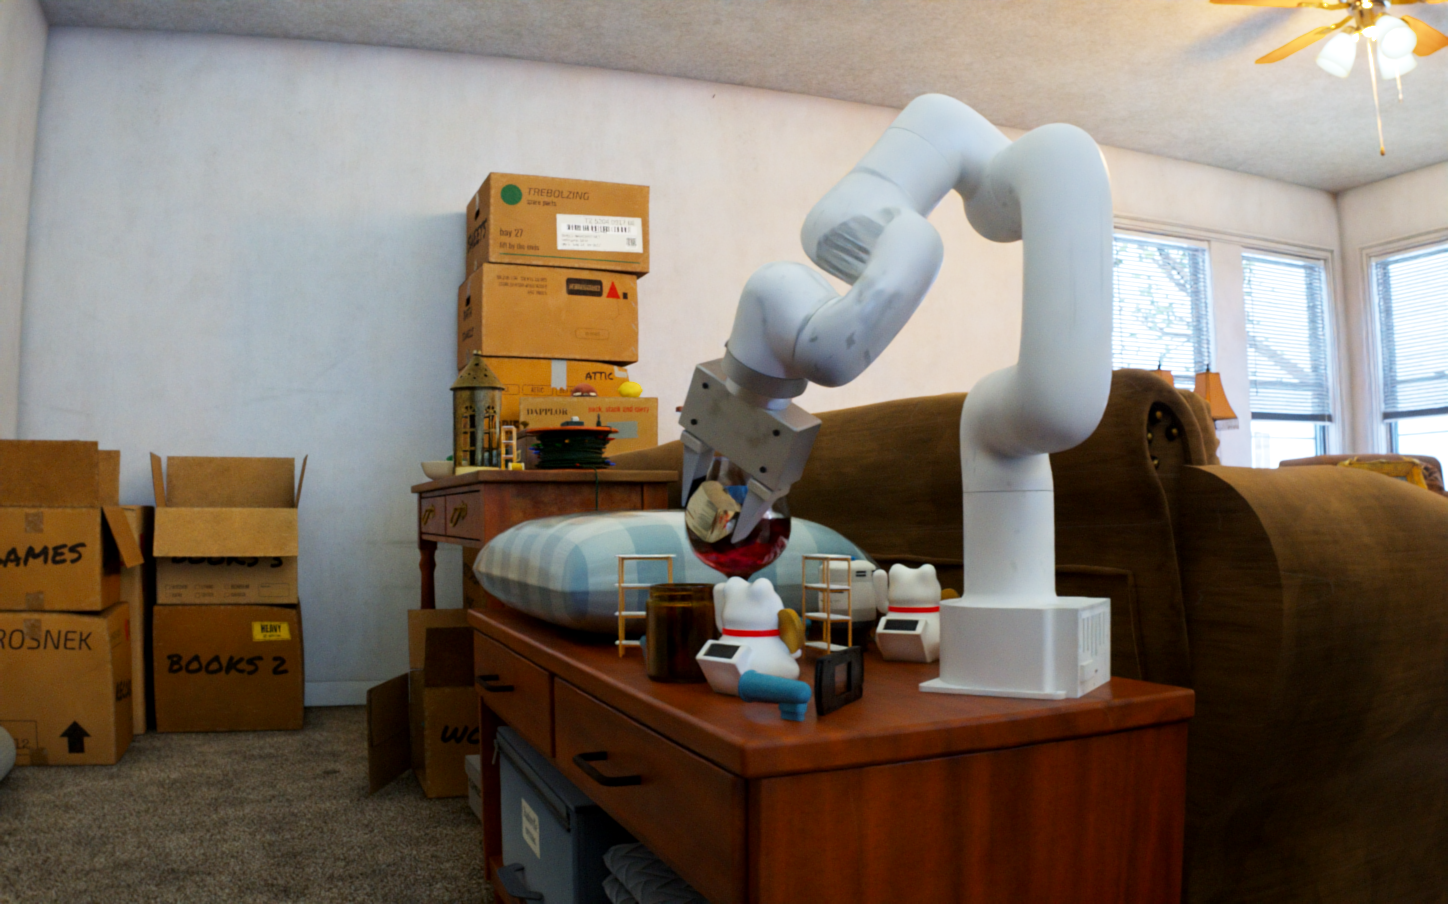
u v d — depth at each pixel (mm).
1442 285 5188
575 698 1201
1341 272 5765
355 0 3612
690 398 1025
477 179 4113
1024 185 879
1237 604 1015
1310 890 1115
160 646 3219
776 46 4110
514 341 3643
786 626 949
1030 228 869
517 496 2038
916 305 937
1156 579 1082
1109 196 877
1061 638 896
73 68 3608
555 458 2176
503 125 4158
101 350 3613
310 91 3908
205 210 3760
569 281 3727
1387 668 1027
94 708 2729
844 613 1229
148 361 3669
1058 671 896
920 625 1129
